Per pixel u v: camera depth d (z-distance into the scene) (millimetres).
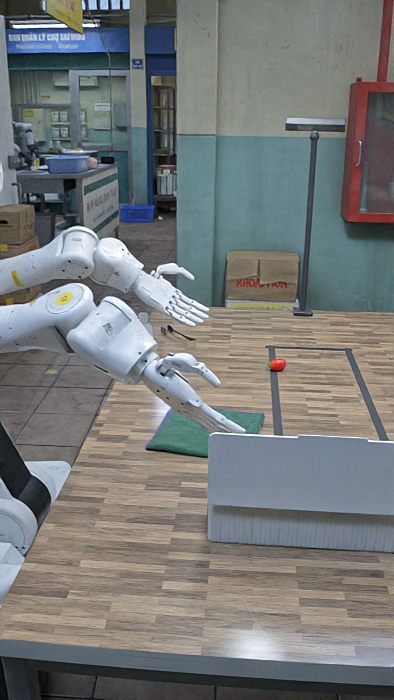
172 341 1648
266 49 2913
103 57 8497
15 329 973
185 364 846
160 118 10008
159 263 5907
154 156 9668
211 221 3170
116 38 8230
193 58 2899
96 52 8478
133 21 7752
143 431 1166
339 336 1701
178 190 3123
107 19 10061
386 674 658
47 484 1532
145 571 799
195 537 867
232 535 849
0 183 1462
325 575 794
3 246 3660
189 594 760
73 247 1337
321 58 2914
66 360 3481
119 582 778
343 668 660
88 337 889
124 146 8921
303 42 2893
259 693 1437
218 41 2911
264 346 1618
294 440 787
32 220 3890
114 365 892
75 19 5942
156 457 1076
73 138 8906
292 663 663
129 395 1320
